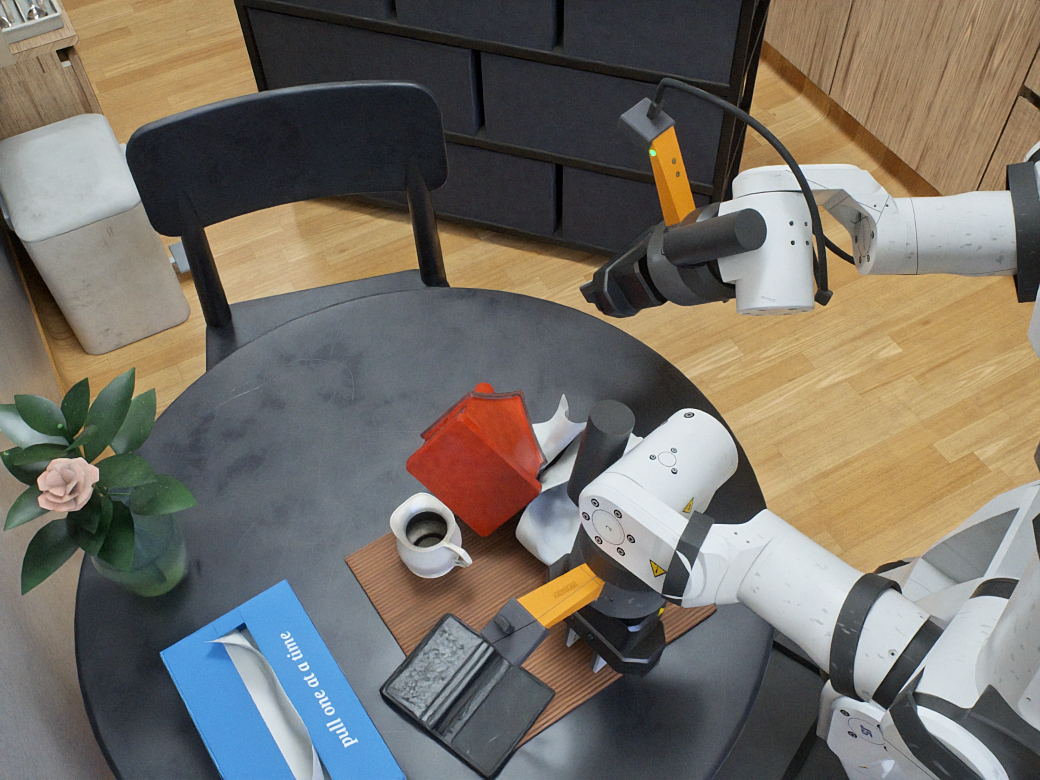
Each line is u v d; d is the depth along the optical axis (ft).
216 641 3.007
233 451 3.728
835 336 7.087
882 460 6.493
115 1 9.625
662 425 2.643
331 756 2.824
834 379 6.872
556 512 3.465
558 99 6.449
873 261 2.884
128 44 9.232
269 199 5.083
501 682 3.179
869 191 2.854
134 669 3.255
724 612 3.319
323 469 3.674
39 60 6.629
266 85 7.172
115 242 6.534
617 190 6.871
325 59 6.812
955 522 6.224
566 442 3.450
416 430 3.763
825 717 3.698
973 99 6.747
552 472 3.520
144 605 3.382
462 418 3.208
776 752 4.831
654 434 2.603
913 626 2.216
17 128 6.876
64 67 6.738
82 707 3.557
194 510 3.588
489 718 3.115
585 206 7.076
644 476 2.462
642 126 2.993
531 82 6.412
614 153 6.635
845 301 7.269
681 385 3.854
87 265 6.555
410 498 3.335
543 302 4.111
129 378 2.968
